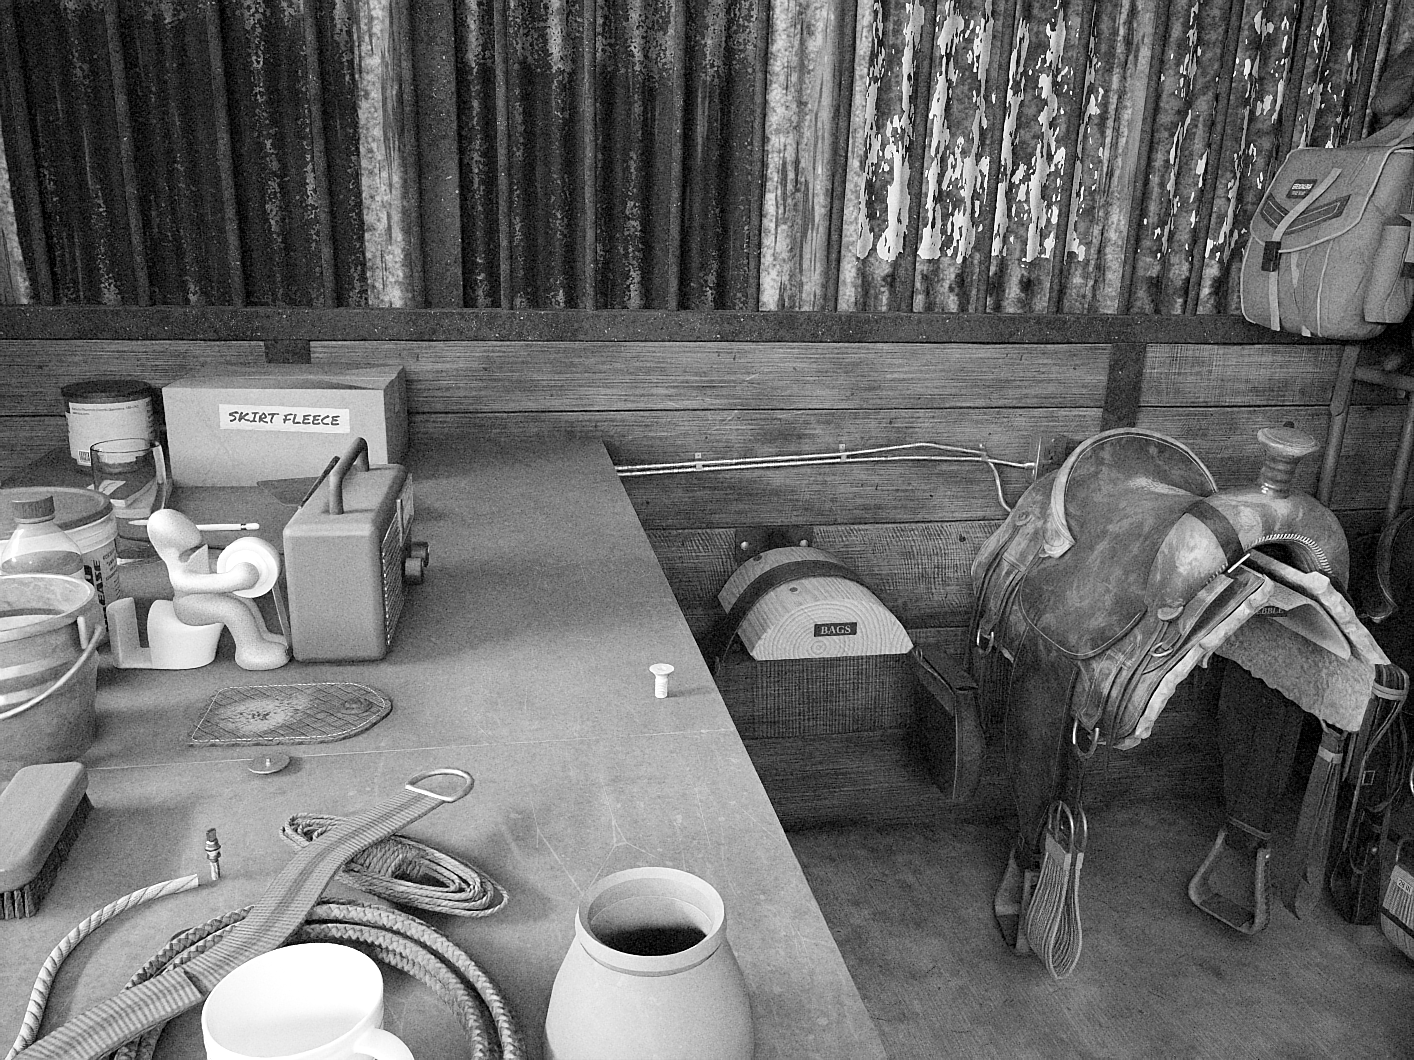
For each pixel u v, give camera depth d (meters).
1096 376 2.438
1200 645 1.784
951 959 2.223
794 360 2.303
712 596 2.425
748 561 2.241
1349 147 2.155
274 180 2.091
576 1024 0.615
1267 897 2.257
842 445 2.374
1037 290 2.451
